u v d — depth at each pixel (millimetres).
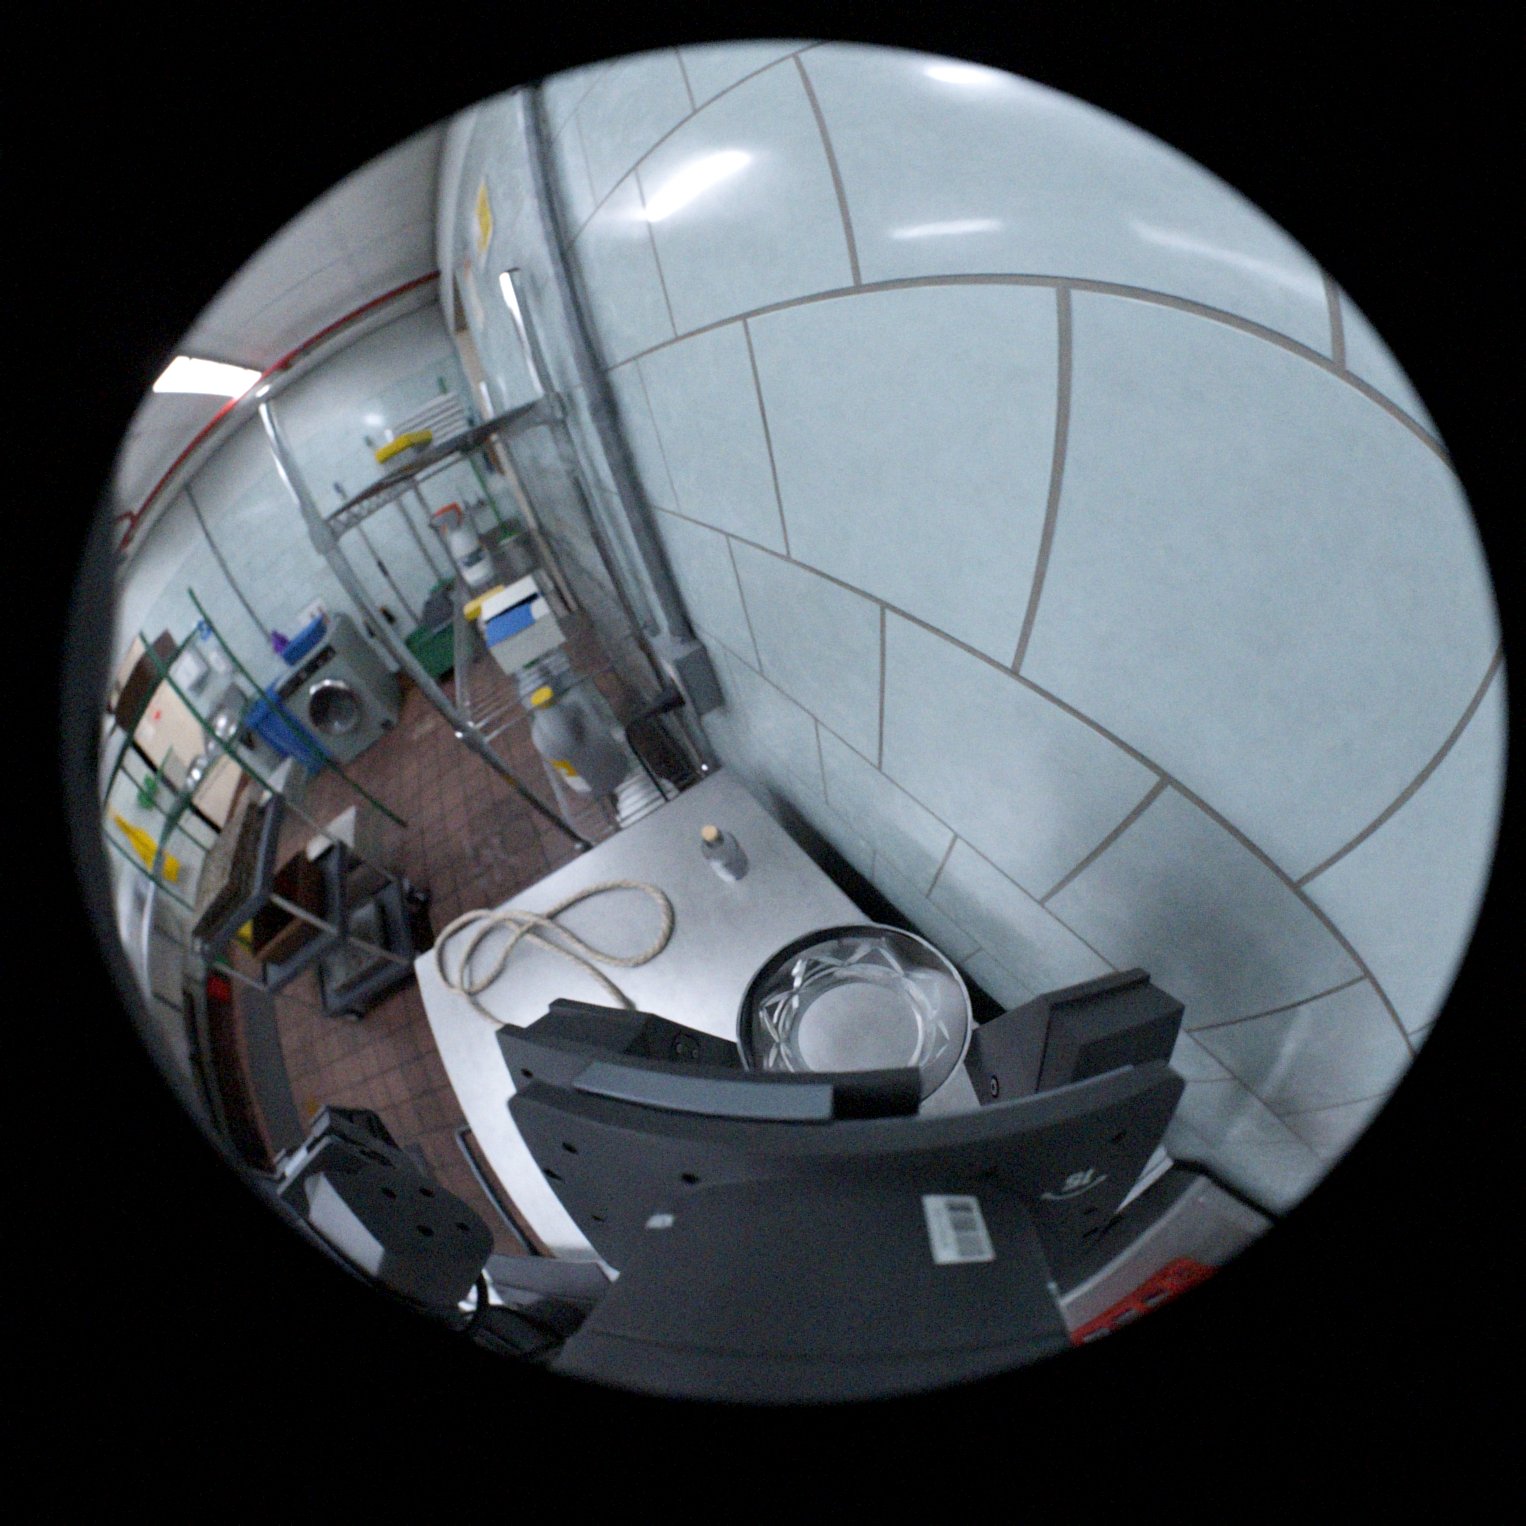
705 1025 371
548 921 448
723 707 632
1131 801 143
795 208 78
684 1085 51
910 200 55
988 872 274
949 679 206
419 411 483
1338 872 56
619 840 539
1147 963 166
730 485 259
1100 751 147
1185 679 101
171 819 504
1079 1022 56
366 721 2159
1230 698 88
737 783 577
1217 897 114
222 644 695
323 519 283
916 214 59
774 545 264
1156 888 146
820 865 729
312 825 941
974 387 102
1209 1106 124
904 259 78
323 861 1011
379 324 998
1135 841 149
